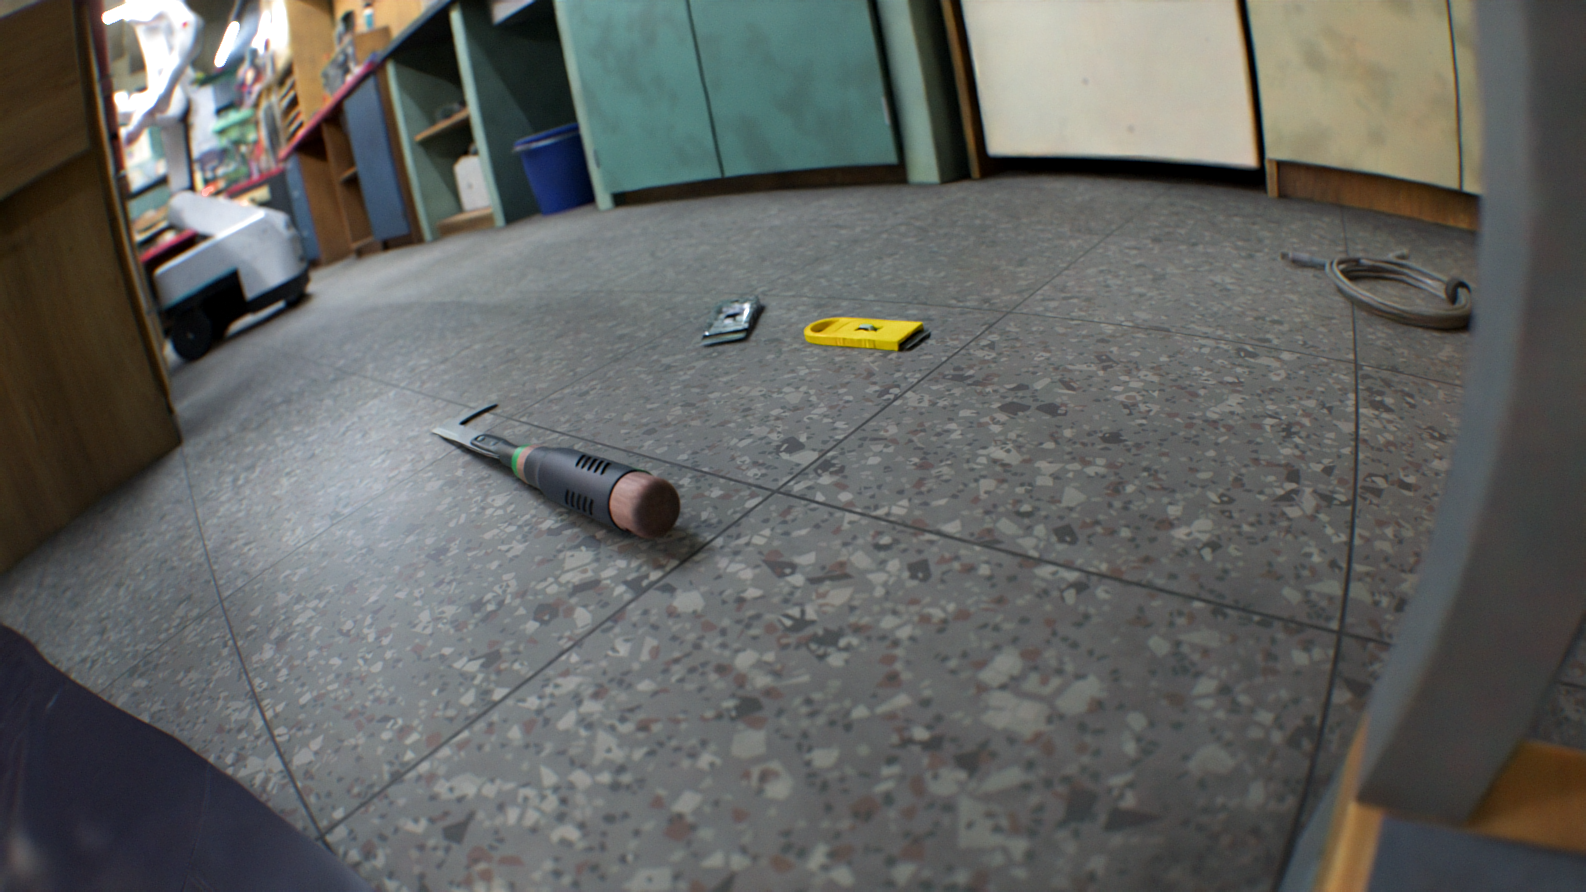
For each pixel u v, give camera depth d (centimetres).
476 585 38.6
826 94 127.4
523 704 29.7
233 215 195.2
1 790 21.3
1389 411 36.1
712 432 50.2
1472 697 8.7
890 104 121.8
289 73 390.7
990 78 114.9
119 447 78.9
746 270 89.4
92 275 69.5
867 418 47.9
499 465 52.3
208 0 392.2
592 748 27.0
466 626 35.4
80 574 52.3
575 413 58.3
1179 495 34.2
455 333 95.5
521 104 213.8
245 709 30.7
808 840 22.0
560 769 26.1
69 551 60.1
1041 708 24.9
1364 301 49.2
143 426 82.4
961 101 120.0
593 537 41.1
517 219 224.5
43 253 60.7
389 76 231.2
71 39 50.8
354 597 39.5
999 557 33.1
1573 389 5.9
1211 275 62.7
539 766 26.4
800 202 130.0
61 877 17.2
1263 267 63.2
